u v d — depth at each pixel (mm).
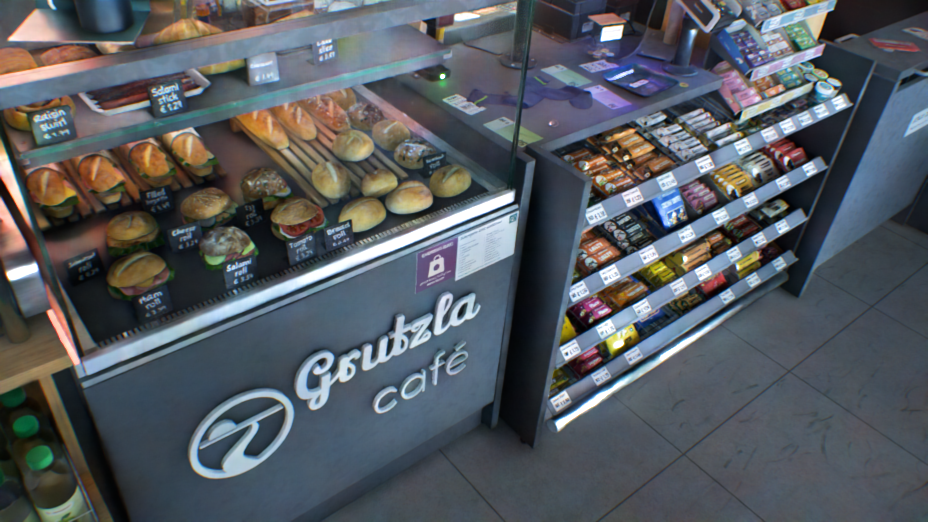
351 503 2045
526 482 2138
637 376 2358
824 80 2445
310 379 1591
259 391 1484
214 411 1438
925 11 3040
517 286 1980
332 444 1769
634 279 2551
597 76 2138
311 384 1602
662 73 2187
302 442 1689
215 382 1416
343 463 1841
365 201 1581
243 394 1464
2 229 1194
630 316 2194
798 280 2871
